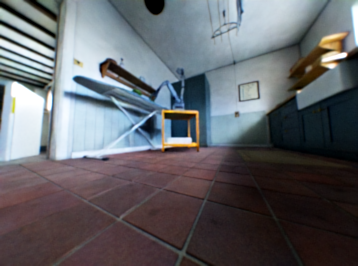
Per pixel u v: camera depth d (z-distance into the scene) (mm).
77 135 1104
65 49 1042
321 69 1514
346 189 354
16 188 382
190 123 2553
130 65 1750
